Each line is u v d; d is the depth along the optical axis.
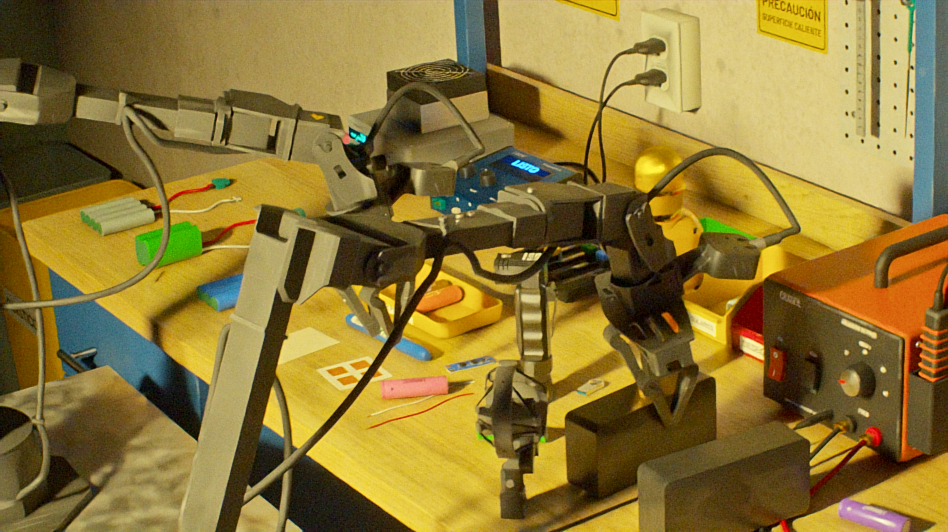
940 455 1.901
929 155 2.155
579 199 1.749
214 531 1.566
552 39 2.806
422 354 2.146
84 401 2.268
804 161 2.437
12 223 3.967
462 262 2.399
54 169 4.334
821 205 2.372
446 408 2.052
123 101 1.896
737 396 2.041
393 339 1.659
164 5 3.822
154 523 2.006
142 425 2.207
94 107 1.903
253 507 2.028
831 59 2.351
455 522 1.841
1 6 4.231
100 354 2.541
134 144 1.919
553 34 2.801
